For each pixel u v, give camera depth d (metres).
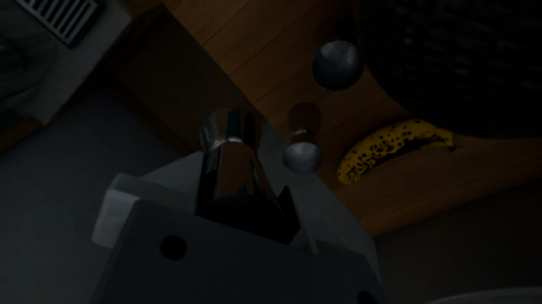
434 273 0.373
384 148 0.330
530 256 0.326
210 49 0.331
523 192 0.372
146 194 0.092
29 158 0.901
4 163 0.848
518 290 0.316
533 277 0.315
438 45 0.114
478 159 0.367
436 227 0.415
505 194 0.383
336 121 0.362
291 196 0.146
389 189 0.413
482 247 0.357
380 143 0.332
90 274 0.881
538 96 0.089
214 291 0.066
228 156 0.143
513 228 0.351
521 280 0.317
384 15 0.138
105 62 1.280
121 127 1.237
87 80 1.145
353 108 0.350
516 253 0.334
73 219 0.918
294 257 0.089
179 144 1.445
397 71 0.139
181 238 0.072
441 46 0.113
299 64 0.327
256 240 0.087
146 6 0.809
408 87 0.137
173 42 1.192
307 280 0.083
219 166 0.136
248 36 0.317
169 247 0.068
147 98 1.359
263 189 0.122
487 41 0.099
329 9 0.292
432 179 0.394
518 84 0.093
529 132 0.111
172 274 0.065
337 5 0.289
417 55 0.124
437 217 0.424
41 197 0.876
